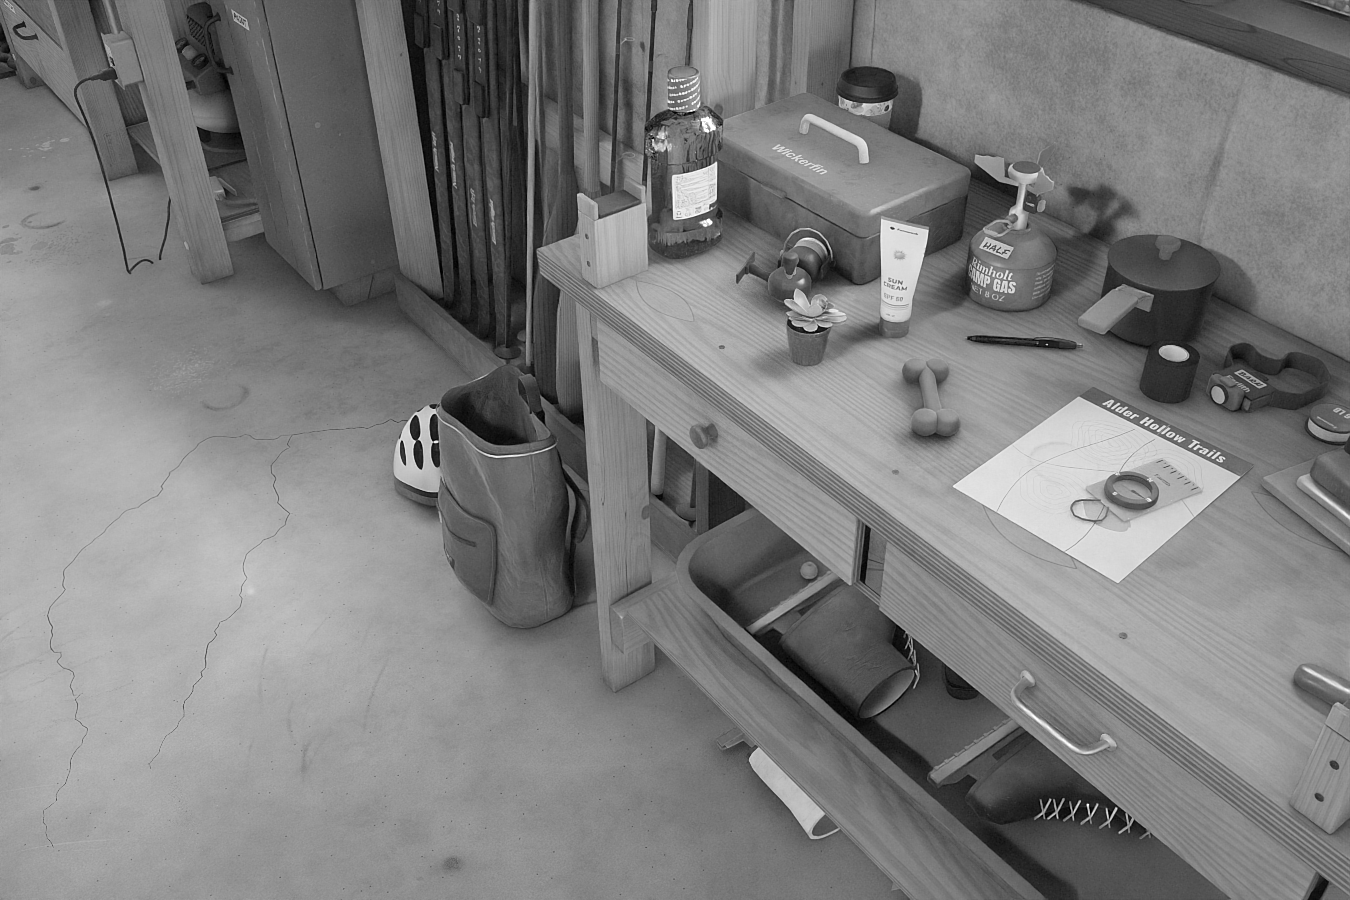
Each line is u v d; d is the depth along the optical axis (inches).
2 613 97.81
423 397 118.54
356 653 94.32
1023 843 70.11
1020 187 62.82
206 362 123.22
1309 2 61.04
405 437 106.64
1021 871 68.78
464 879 79.80
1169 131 64.54
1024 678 51.38
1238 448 56.32
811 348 60.62
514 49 104.00
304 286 133.68
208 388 119.96
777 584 85.62
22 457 112.34
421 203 123.38
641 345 65.00
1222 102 61.60
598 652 94.17
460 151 115.84
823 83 80.40
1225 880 46.86
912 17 75.45
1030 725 52.66
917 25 75.38
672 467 109.29
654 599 85.33
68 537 104.32
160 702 90.94
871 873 79.84
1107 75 66.21
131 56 118.87
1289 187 60.51
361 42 117.05
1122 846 69.91
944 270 68.04
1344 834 41.20
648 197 103.34
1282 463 55.50
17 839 82.34
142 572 101.10
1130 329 62.02
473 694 91.22
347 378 120.97
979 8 71.21
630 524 82.95
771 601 84.42
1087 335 63.21
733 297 66.20
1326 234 59.92
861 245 65.45
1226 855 46.32
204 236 131.58
